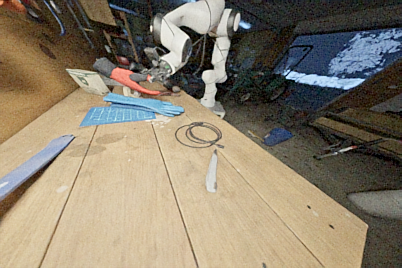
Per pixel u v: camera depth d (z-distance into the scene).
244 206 0.182
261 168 0.261
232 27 0.491
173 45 0.396
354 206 0.984
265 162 0.281
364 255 0.701
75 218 0.141
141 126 0.339
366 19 2.699
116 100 0.373
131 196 0.171
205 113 0.503
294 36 4.119
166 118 0.407
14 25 0.337
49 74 0.404
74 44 0.684
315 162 1.446
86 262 0.114
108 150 0.241
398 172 1.522
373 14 2.607
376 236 0.804
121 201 0.164
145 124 0.352
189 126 0.362
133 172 0.206
